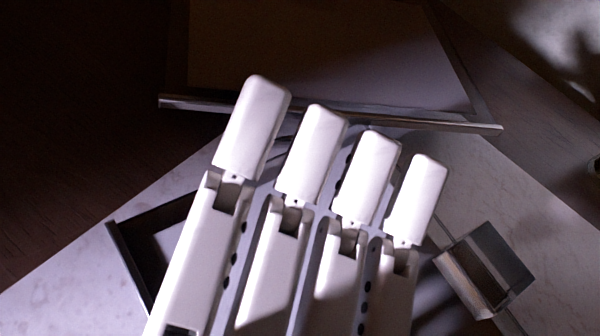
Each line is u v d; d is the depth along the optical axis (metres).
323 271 0.116
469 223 0.208
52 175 0.151
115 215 0.148
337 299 0.115
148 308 0.130
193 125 0.185
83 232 0.144
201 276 0.101
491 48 0.323
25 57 0.174
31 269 0.132
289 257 0.112
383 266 0.125
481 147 0.245
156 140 0.174
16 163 0.149
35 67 0.173
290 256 0.113
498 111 0.278
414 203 0.129
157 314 0.096
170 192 0.160
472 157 0.237
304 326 0.111
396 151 0.126
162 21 0.213
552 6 0.321
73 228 0.144
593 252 0.229
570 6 0.314
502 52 0.326
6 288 0.127
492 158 0.243
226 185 0.113
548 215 0.233
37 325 0.123
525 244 0.214
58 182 0.150
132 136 0.171
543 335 0.186
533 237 0.219
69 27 0.190
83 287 0.132
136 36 0.201
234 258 0.107
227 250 0.106
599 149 0.298
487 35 0.361
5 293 0.124
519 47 0.352
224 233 0.107
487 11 0.350
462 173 0.226
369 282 0.127
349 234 0.124
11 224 0.138
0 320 0.120
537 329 0.187
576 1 0.310
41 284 0.129
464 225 0.206
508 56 0.326
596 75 0.330
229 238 0.107
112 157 0.163
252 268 0.109
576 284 0.211
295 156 0.117
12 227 0.137
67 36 0.187
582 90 0.343
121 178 0.160
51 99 0.167
